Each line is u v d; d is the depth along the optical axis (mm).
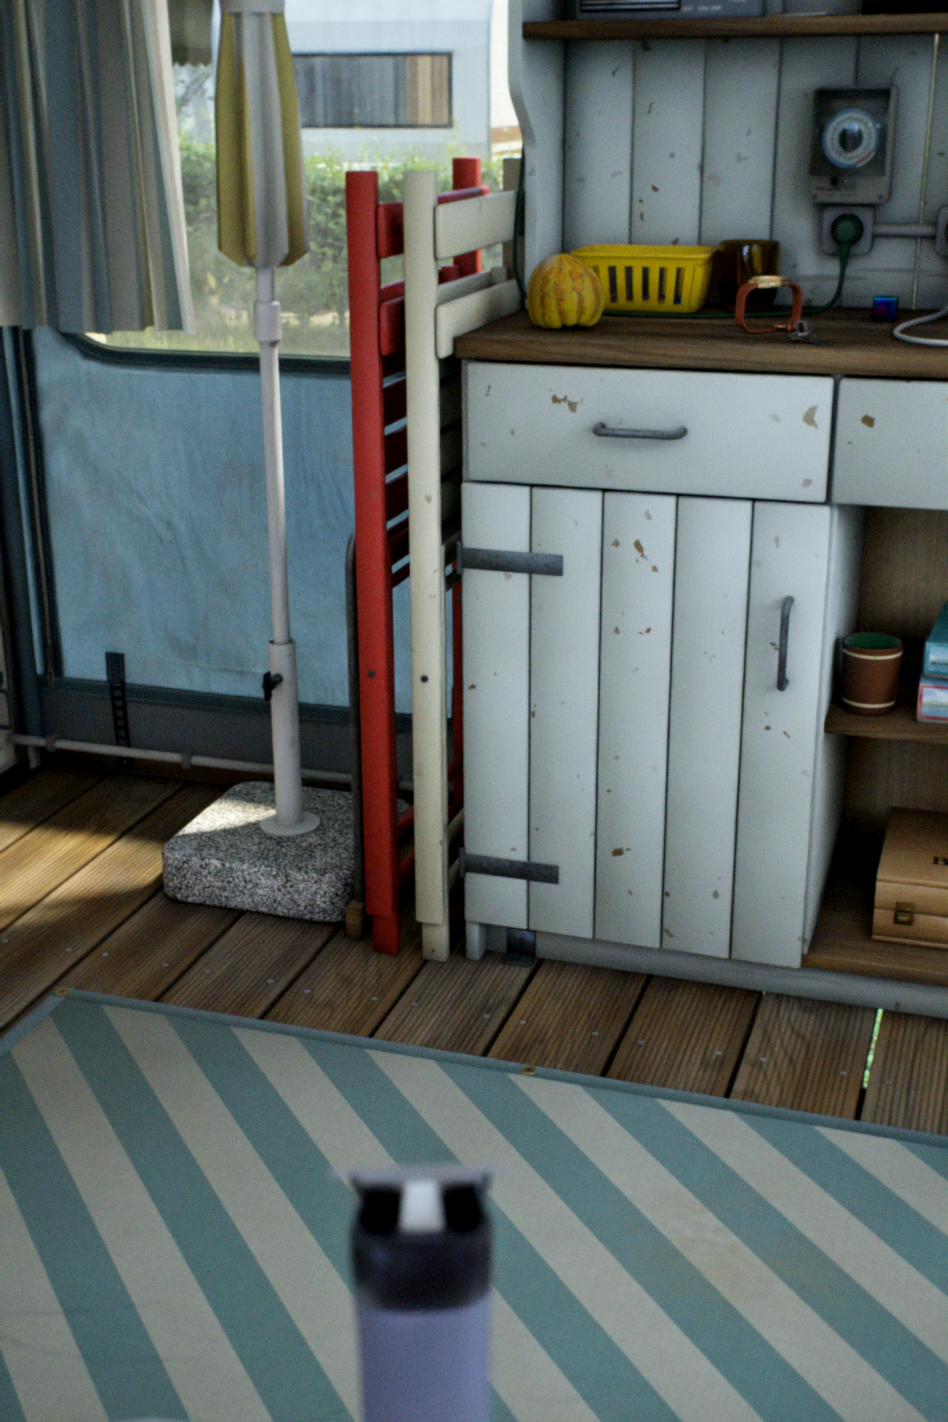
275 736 2499
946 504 1911
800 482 1953
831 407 1918
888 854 2223
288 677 2464
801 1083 2032
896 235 2194
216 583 2780
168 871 2478
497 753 2189
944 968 2131
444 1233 401
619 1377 1570
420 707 2176
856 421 1912
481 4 12929
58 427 2766
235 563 2757
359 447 2085
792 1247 1743
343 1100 1997
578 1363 1587
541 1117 1962
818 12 2153
